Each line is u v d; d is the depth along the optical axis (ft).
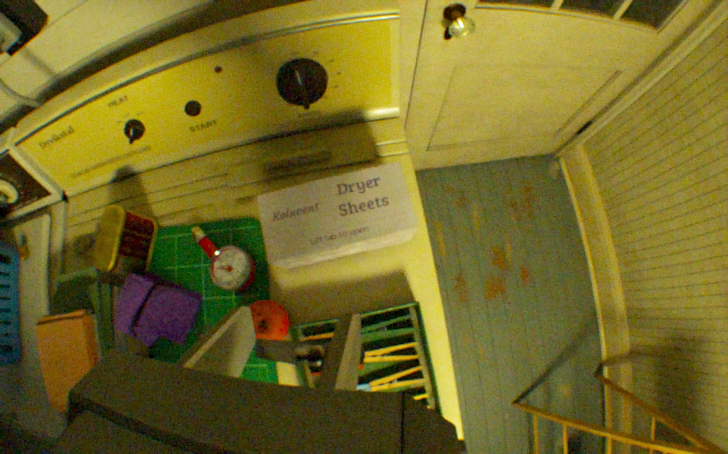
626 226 3.511
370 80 1.377
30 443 3.377
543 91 2.895
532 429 3.839
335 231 1.127
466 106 3.088
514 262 4.413
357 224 1.132
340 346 0.350
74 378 0.956
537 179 4.696
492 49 2.170
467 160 4.538
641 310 3.281
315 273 1.420
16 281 1.266
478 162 4.687
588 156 4.102
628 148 3.219
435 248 4.466
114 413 0.169
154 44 1.478
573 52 2.194
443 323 1.369
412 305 1.375
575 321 4.198
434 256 4.441
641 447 2.887
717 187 1.936
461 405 3.969
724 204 1.870
